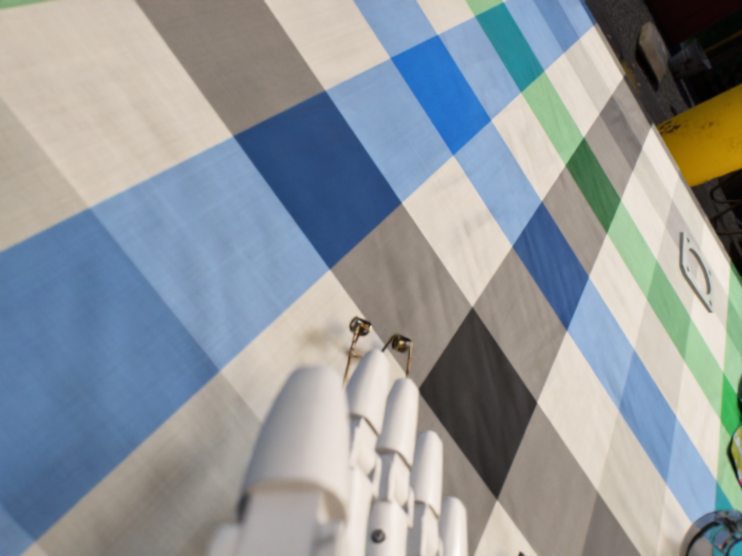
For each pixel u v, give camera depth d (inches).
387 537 5.39
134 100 8.28
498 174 15.09
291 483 2.53
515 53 18.60
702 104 31.73
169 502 6.80
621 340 16.90
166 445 6.99
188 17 9.51
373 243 10.80
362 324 9.02
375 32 13.28
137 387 6.98
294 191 9.85
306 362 8.83
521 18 20.01
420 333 10.87
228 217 8.73
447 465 10.20
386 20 13.79
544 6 22.13
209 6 9.92
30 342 6.35
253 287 8.62
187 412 7.30
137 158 8.01
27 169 6.94
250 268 8.70
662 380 18.00
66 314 6.70
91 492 6.28
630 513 13.98
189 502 6.95
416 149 12.84
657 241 22.10
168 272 7.76
